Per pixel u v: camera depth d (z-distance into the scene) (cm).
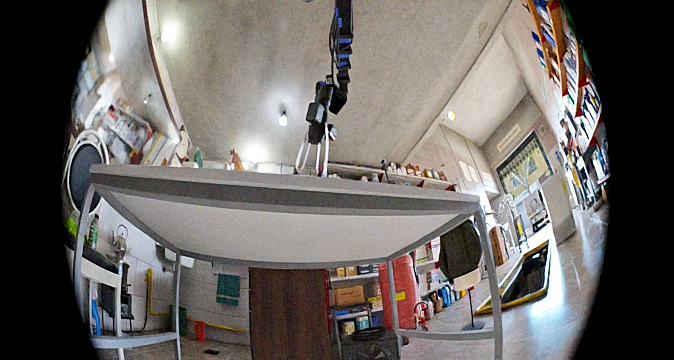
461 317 123.0
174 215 40.9
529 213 384.1
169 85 104.1
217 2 72.0
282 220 48.9
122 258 42.4
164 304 98.5
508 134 447.7
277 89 152.4
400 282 145.2
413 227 70.9
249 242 65.4
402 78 153.2
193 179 28.4
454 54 123.3
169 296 111.6
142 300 64.7
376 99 174.3
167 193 25.3
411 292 140.8
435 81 152.8
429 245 243.5
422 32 112.0
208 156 205.0
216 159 212.7
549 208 104.3
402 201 43.8
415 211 44.7
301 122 190.5
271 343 87.3
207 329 124.1
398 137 223.8
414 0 89.8
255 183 32.9
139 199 30.0
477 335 44.4
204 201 29.3
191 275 141.6
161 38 62.7
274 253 82.7
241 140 196.1
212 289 146.5
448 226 74.3
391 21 107.6
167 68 91.7
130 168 21.2
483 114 454.0
